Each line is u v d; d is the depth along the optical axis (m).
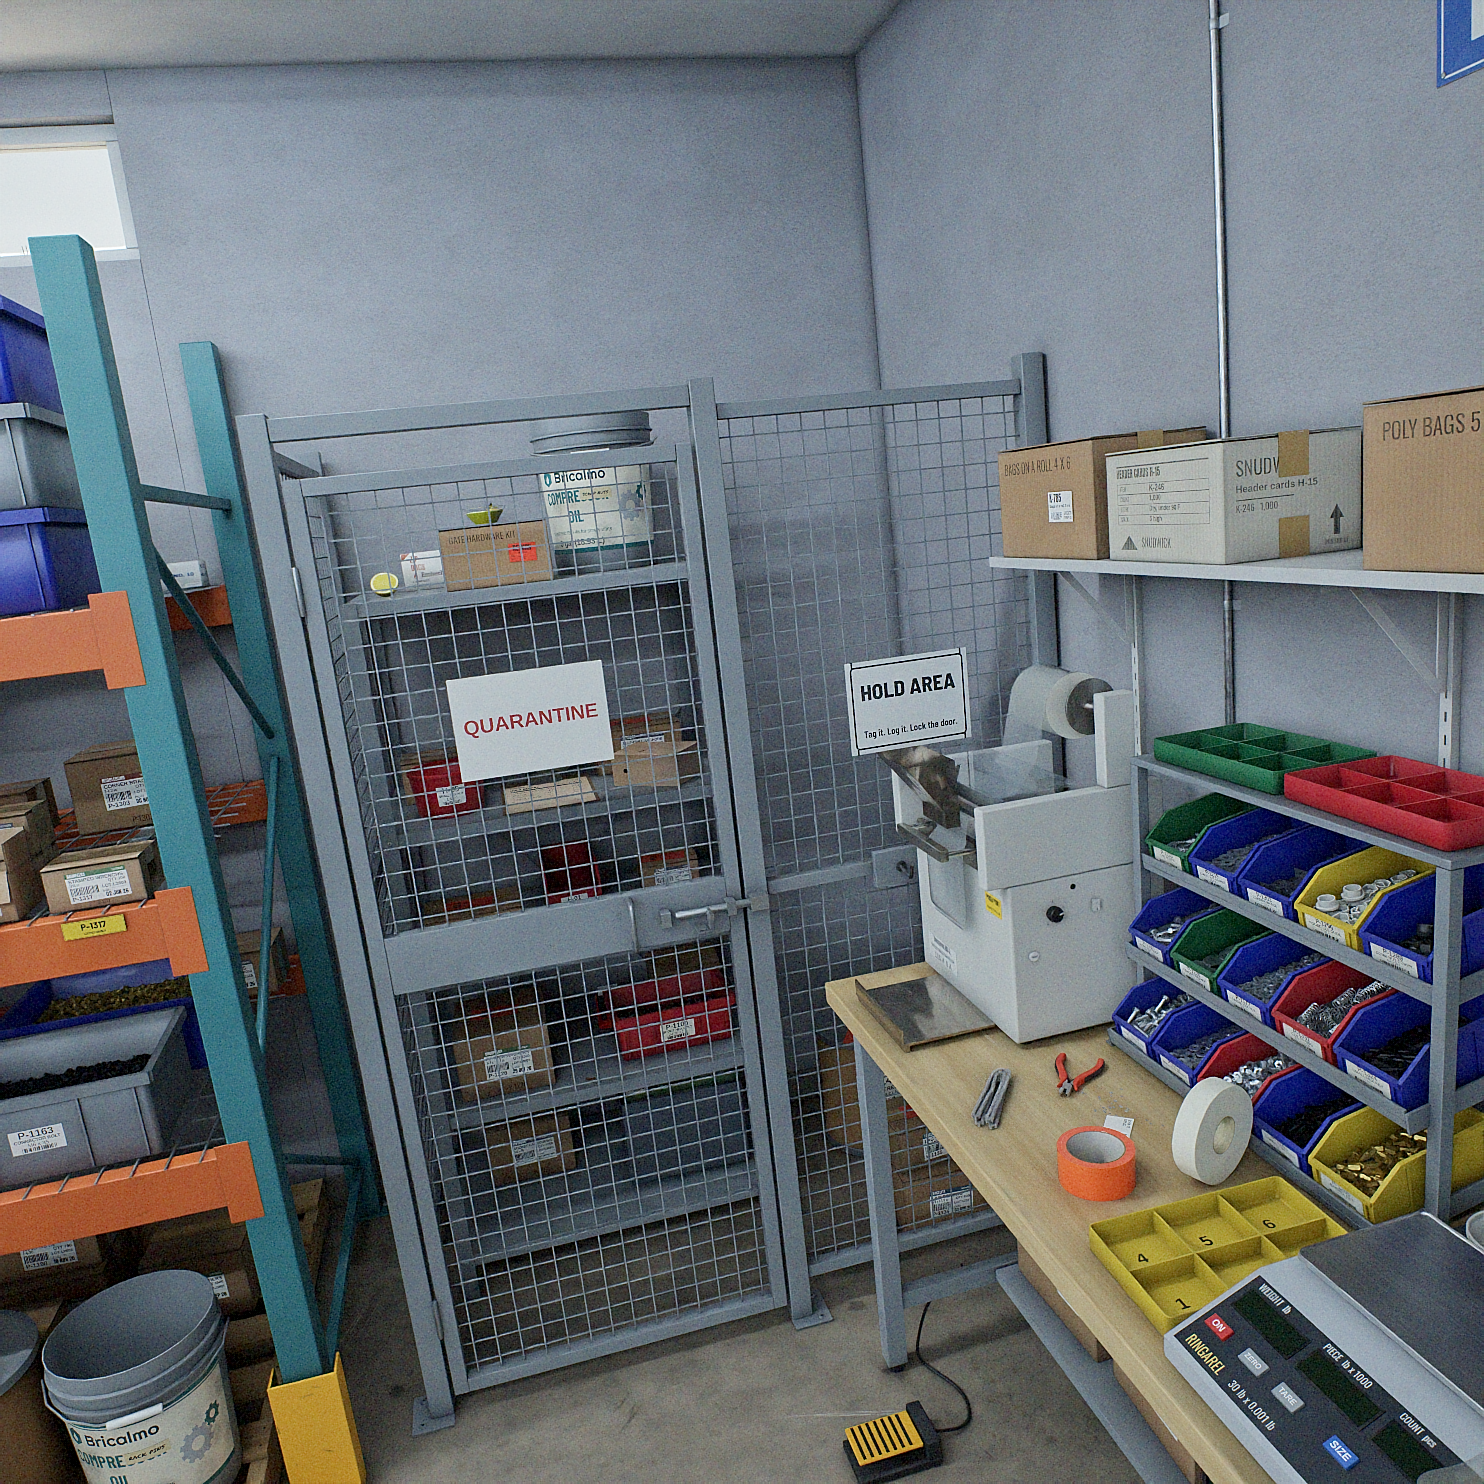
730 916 2.355
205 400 2.688
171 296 2.713
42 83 2.566
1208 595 1.928
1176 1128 1.477
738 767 2.302
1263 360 1.711
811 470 3.198
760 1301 2.542
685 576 2.588
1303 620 1.715
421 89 2.772
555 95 2.853
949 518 2.897
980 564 2.764
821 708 3.334
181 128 2.655
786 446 3.168
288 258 2.764
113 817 2.515
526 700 2.164
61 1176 3.013
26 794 2.468
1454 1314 1.090
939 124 2.612
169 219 2.683
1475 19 1.280
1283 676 1.777
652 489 2.759
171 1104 2.152
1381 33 1.410
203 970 1.966
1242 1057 1.659
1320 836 1.623
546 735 2.186
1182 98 1.792
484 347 2.918
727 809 2.312
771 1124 2.469
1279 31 1.573
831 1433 2.253
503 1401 2.427
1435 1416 0.998
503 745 2.168
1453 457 1.136
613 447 2.628
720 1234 2.923
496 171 2.849
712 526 2.200
